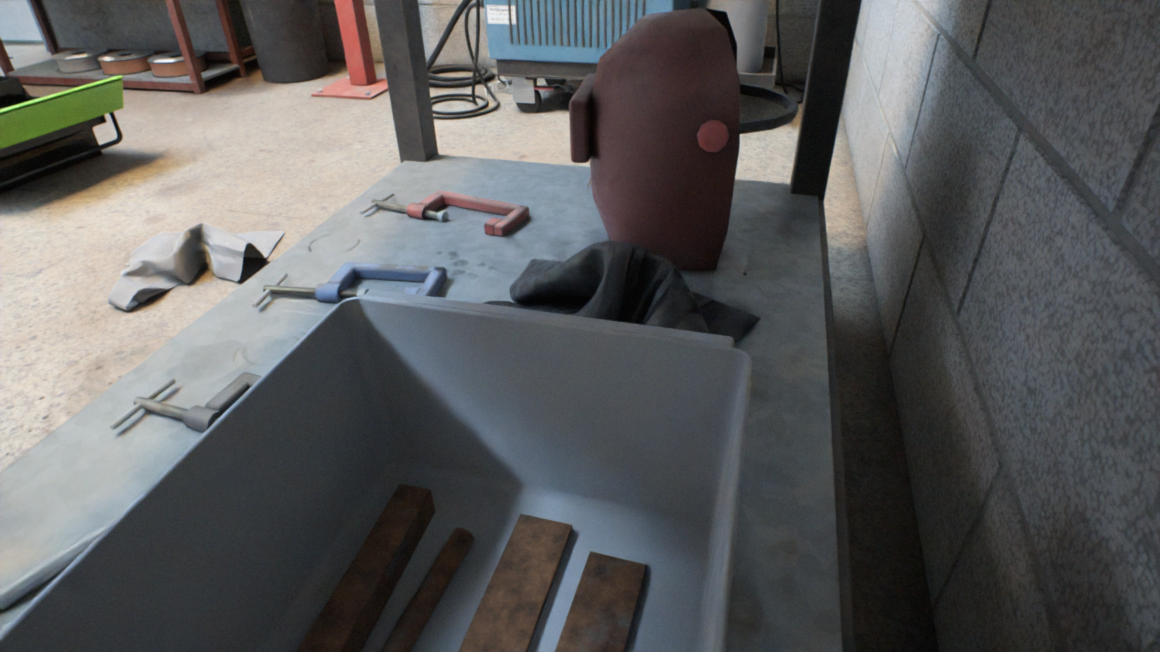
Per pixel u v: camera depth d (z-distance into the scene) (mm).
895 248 1102
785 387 629
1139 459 380
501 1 1946
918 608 702
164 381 649
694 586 451
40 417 972
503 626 422
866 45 1754
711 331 700
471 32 2600
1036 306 544
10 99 1895
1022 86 634
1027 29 637
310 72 2540
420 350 478
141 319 1188
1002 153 666
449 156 1149
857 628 686
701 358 421
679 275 647
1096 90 486
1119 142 445
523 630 420
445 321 458
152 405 602
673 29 696
